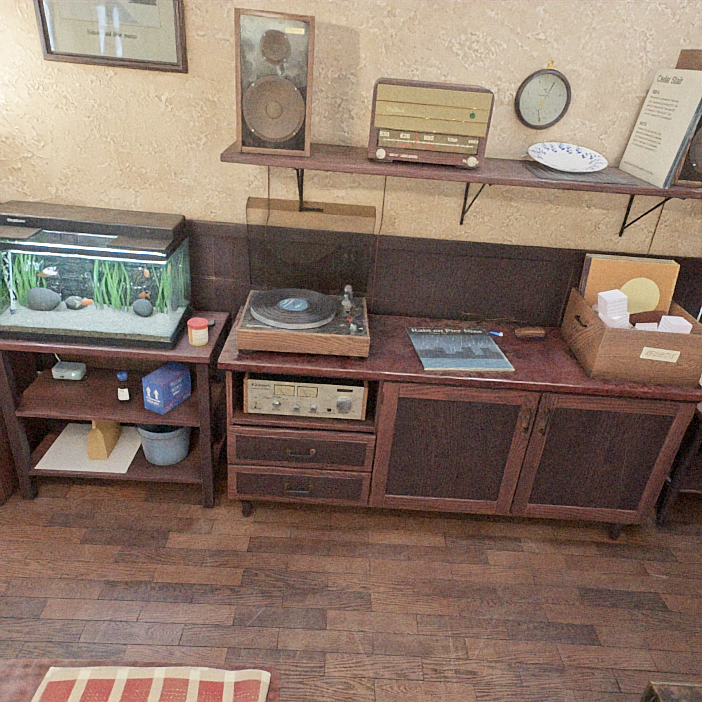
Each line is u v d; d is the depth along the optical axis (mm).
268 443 2054
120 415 2132
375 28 1877
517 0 1845
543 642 1914
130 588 1967
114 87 1955
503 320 2350
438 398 1973
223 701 1101
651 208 1987
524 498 2180
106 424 2299
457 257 2222
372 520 2331
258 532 2227
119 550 2103
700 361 1943
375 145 1789
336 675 1756
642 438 2061
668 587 2164
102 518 2231
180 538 2172
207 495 2284
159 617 1880
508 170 1850
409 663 1809
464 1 1845
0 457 2208
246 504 2245
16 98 1971
